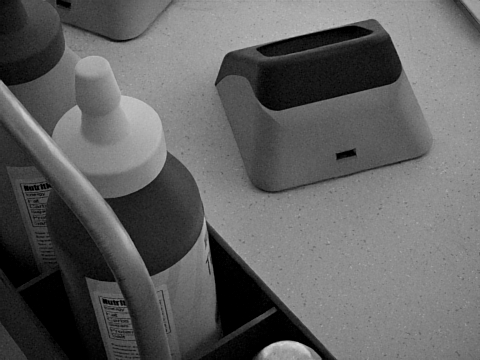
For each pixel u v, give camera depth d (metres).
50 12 0.547
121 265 0.363
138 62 0.775
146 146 0.492
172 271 0.522
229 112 0.732
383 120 0.694
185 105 0.748
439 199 0.689
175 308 0.538
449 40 0.768
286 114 0.684
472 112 0.728
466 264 0.659
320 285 0.657
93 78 0.470
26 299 0.591
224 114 0.741
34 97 0.547
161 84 0.761
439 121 0.726
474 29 0.773
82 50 0.786
